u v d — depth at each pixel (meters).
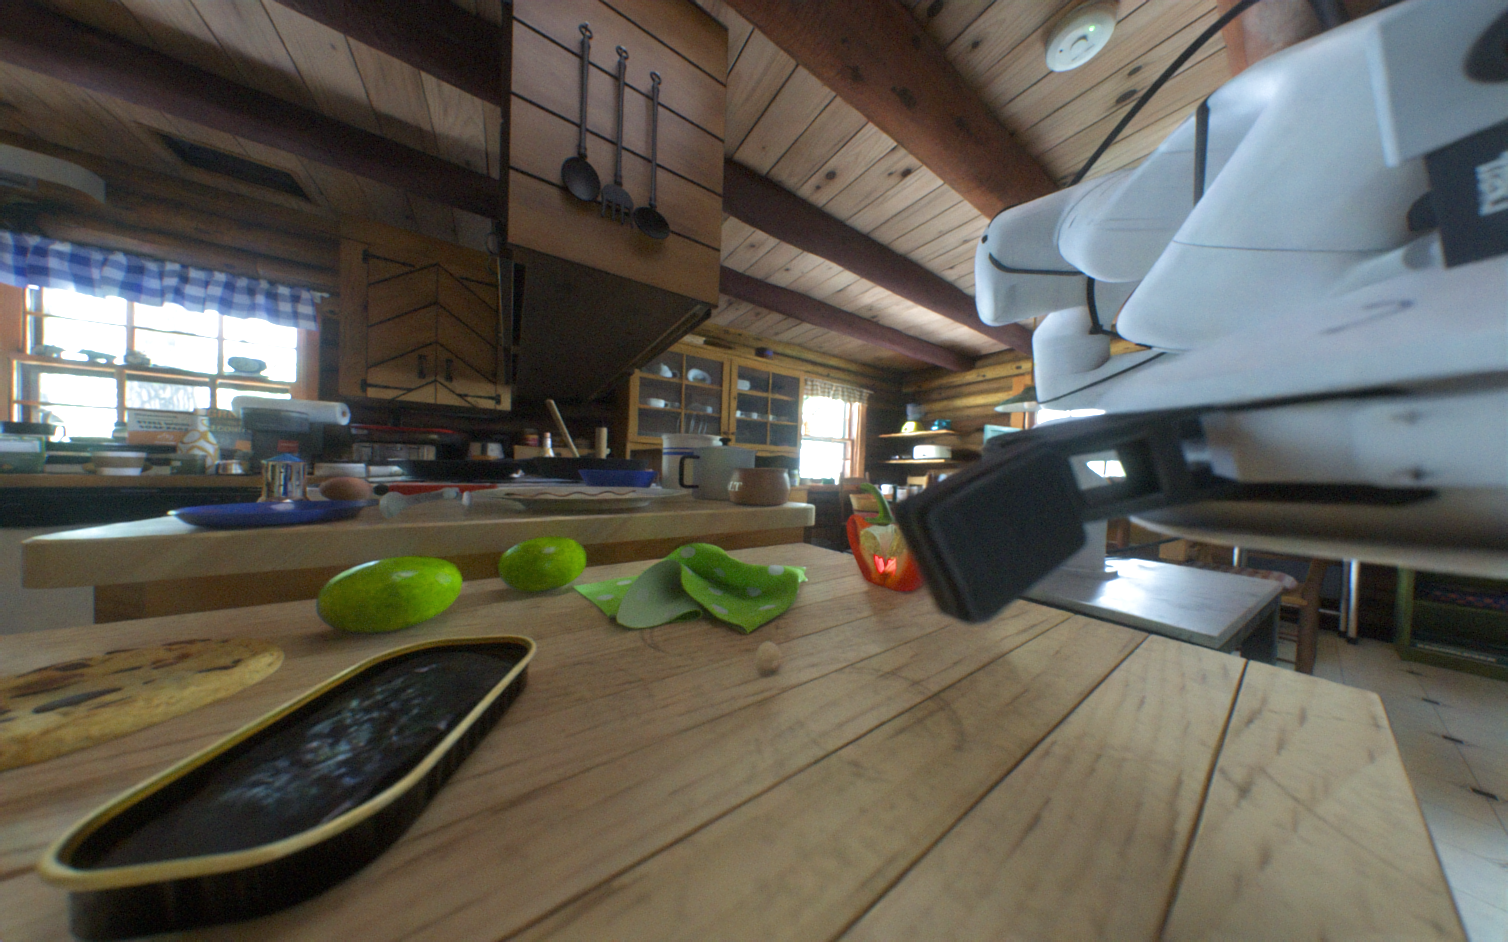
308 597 0.305
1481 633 1.605
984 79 1.025
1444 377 0.053
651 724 0.144
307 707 0.128
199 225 1.470
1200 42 0.245
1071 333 0.485
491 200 1.401
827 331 2.875
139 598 0.261
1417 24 0.072
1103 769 0.127
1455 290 0.061
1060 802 0.114
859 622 0.247
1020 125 1.156
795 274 2.057
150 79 0.984
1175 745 0.139
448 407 1.724
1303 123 0.132
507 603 0.267
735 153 1.283
